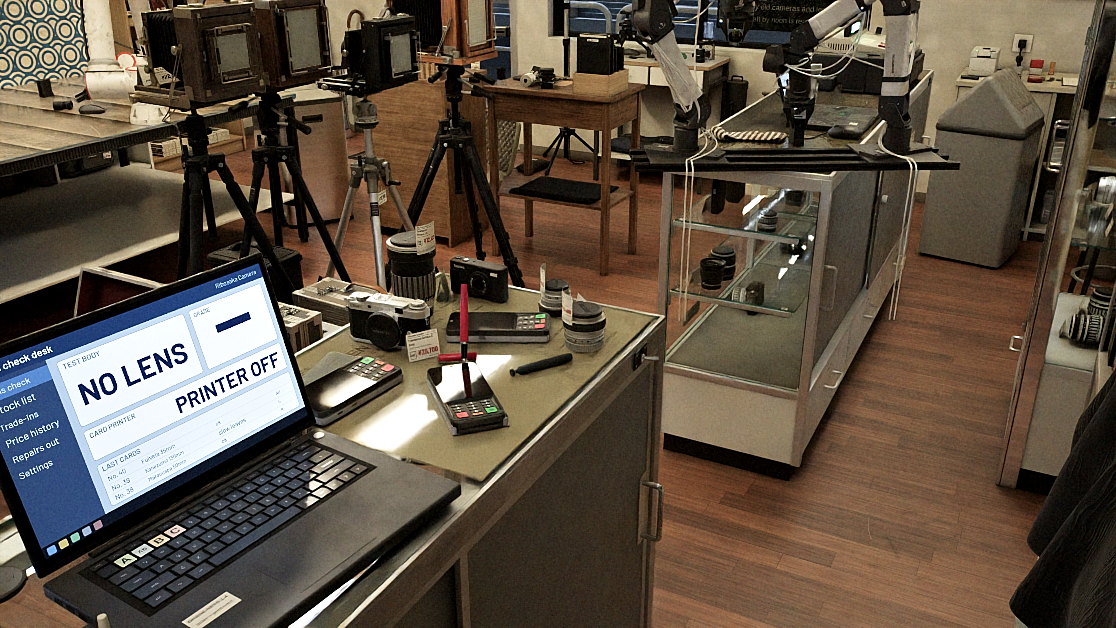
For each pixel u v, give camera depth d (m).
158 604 0.902
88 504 0.970
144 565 0.954
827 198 2.390
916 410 3.146
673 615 2.247
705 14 5.573
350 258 4.493
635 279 4.237
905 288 4.132
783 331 3.008
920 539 2.514
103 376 0.988
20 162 3.318
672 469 2.822
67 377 0.958
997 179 4.193
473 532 1.102
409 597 0.999
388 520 1.024
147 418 1.024
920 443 2.956
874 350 3.565
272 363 1.155
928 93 3.823
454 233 4.622
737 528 2.557
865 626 2.214
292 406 1.175
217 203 4.523
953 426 3.051
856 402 3.197
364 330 1.466
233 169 5.981
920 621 2.230
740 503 2.663
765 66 2.549
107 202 4.538
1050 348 2.656
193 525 1.015
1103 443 1.075
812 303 2.508
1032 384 2.597
